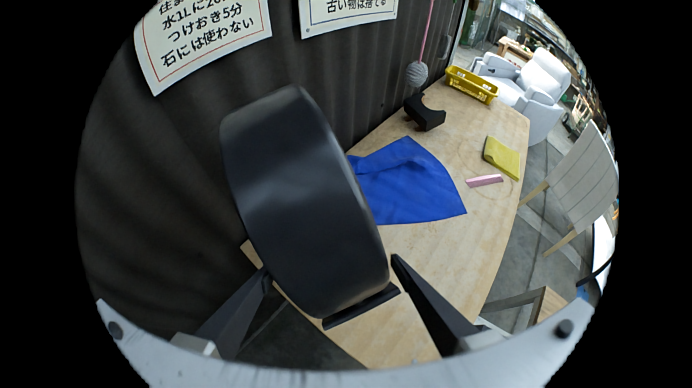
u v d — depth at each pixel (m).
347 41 0.338
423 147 0.600
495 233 0.453
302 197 0.089
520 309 0.965
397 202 0.495
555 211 1.354
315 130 0.094
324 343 0.922
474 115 0.722
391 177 0.535
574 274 1.023
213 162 0.283
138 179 0.193
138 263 0.226
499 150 0.607
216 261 0.399
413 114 0.631
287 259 0.090
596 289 0.856
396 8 0.350
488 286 0.384
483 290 0.380
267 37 0.230
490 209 0.490
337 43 0.335
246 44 0.201
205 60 0.175
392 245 0.439
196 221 0.318
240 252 0.472
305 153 0.091
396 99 0.685
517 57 1.755
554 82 1.198
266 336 0.923
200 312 0.431
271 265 0.089
